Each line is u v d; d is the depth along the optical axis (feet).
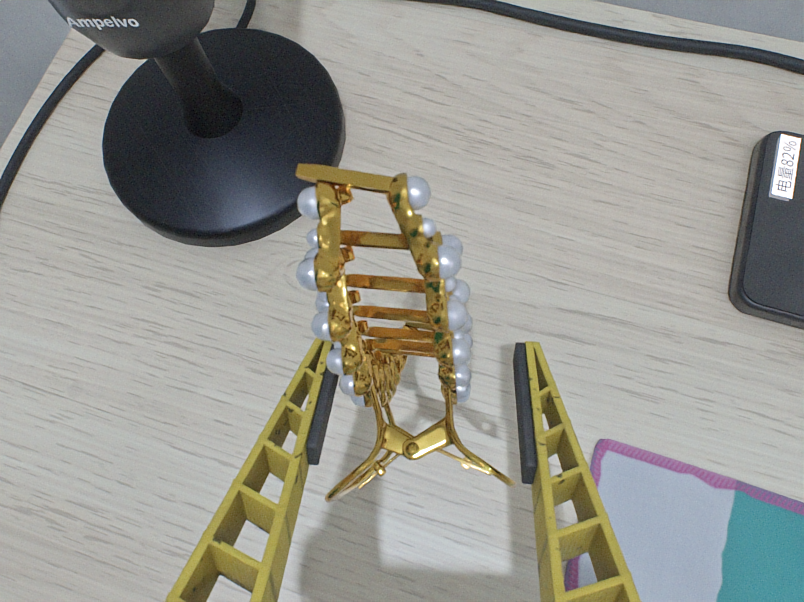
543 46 0.861
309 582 0.659
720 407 0.690
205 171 0.772
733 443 0.677
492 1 0.871
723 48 0.824
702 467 0.671
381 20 0.893
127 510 0.695
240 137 0.778
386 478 0.688
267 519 0.331
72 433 0.727
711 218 0.763
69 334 0.767
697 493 0.661
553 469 0.680
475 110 0.834
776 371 0.699
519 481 0.678
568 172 0.796
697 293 0.734
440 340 0.339
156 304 0.773
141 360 0.750
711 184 0.778
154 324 0.764
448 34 0.877
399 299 0.755
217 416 0.723
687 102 0.818
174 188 0.774
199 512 0.689
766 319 0.719
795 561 0.634
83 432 0.726
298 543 0.672
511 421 0.700
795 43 0.837
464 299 0.333
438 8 0.893
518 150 0.811
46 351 0.762
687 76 0.831
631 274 0.746
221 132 0.773
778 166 0.742
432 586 0.650
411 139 0.826
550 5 0.882
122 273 0.789
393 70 0.863
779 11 0.918
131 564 0.676
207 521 0.685
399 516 0.675
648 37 0.836
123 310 0.773
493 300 0.747
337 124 0.802
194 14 0.575
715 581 0.633
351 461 0.697
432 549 0.662
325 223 0.279
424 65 0.863
